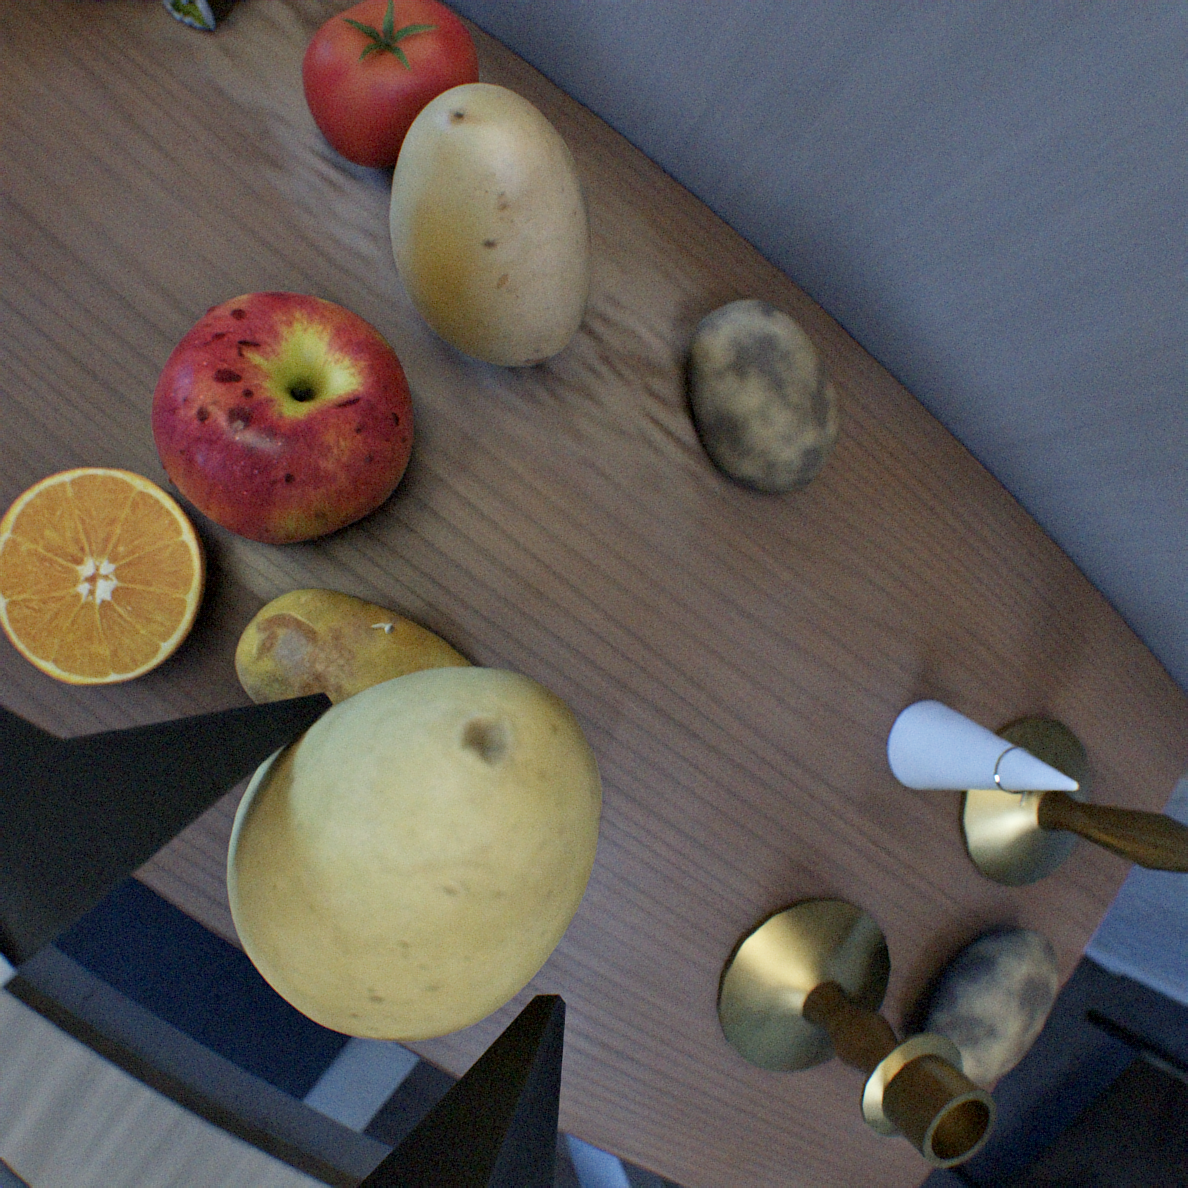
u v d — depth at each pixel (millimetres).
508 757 88
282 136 263
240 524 215
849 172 241
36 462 244
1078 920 347
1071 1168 1057
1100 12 140
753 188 278
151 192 252
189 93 255
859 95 210
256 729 102
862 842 317
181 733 91
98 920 728
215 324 200
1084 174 182
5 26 235
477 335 230
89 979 290
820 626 312
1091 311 221
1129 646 354
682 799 298
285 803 97
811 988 292
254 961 109
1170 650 347
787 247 297
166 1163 255
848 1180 318
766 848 306
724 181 285
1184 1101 1032
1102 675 349
